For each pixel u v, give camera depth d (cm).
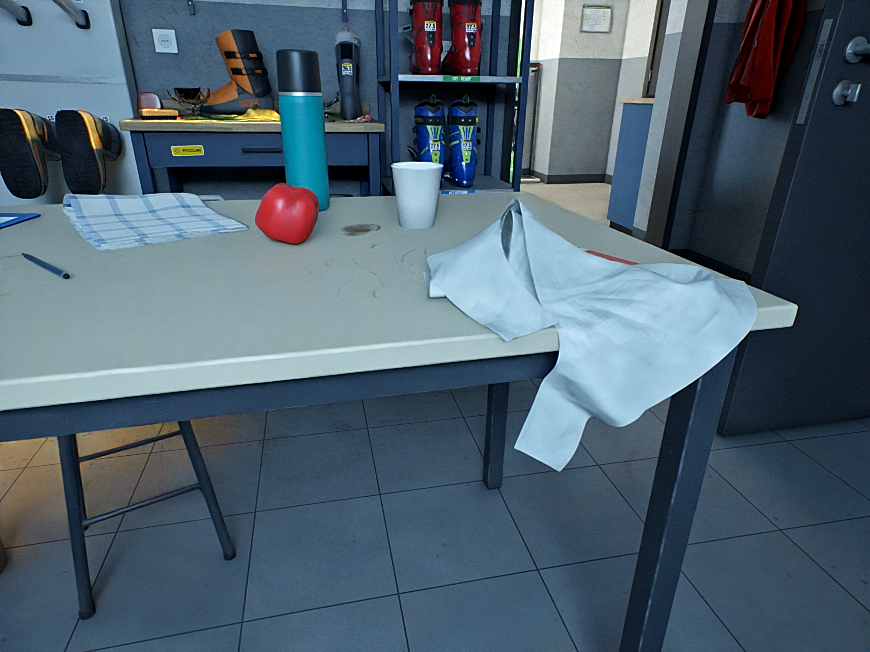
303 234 73.1
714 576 116.2
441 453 153.5
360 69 248.0
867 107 129.3
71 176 194.7
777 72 251.5
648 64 526.1
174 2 224.3
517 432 163.5
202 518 129.6
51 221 85.0
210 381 43.3
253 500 135.3
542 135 607.9
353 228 83.9
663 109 335.4
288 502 134.7
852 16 119.6
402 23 244.5
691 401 62.2
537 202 106.0
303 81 86.3
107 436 159.5
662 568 71.8
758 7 241.2
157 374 42.0
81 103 218.5
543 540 124.4
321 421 167.6
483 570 116.4
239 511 131.8
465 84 260.1
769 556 121.6
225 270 63.9
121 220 83.0
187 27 228.4
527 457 152.4
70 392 40.9
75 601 109.0
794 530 129.0
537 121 618.4
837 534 128.2
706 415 62.9
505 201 106.6
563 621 105.7
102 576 114.4
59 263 65.3
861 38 121.3
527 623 105.2
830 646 102.5
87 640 101.5
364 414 171.5
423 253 71.7
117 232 76.3
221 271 63.5
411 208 82.8
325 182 94.3
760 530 128.7
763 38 241.2
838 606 110.4
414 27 217.0
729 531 128.1
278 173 257.7
